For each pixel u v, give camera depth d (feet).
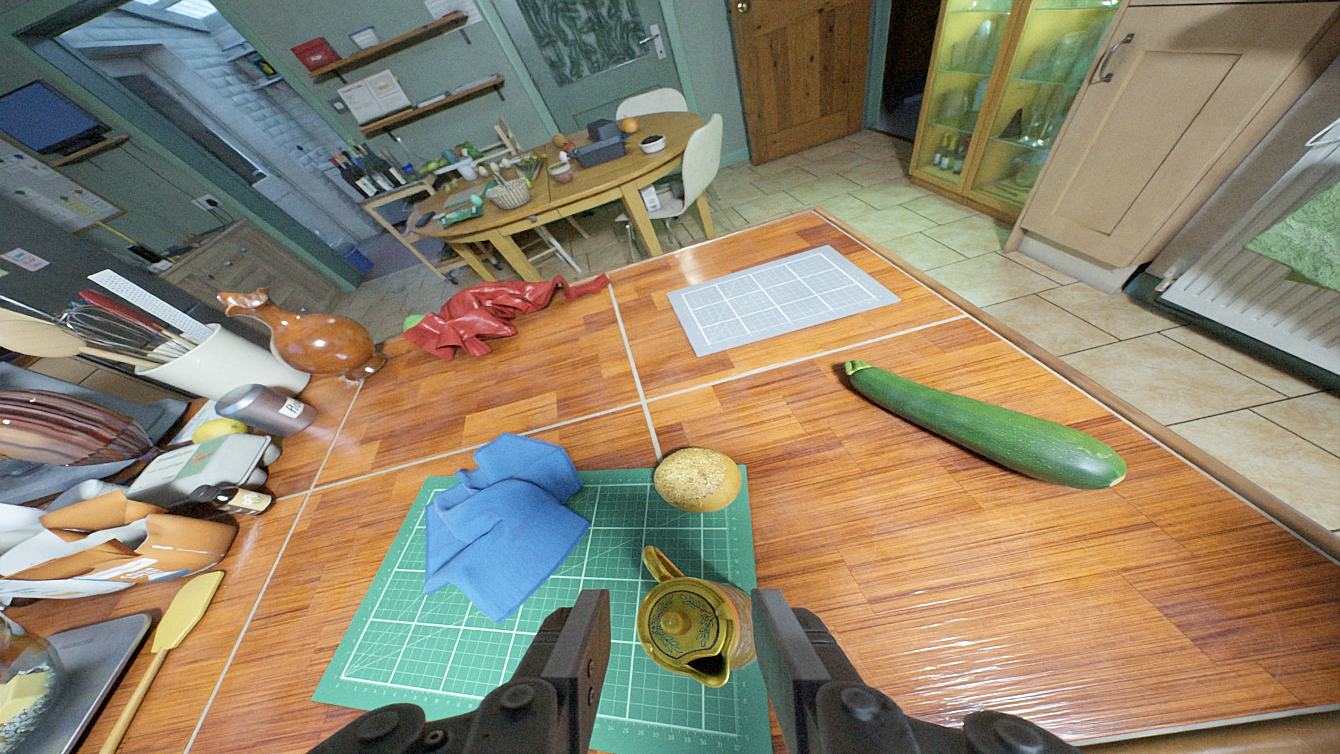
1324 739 0.632
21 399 1.694
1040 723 0.722
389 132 8.480
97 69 7.521
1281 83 2.722
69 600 1.663
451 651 1.087
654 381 1.604
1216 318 3.459
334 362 2.022
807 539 1.042
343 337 2.017
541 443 1.529
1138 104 3.429
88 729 1.233
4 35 6.549
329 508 1.614
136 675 1.320
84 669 1.328
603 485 1.321
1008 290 4.900
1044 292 4.730
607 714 0.898
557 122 8.819
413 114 7.707
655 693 0.901
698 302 1.874
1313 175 2.652
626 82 8.409
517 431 1.622
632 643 0.981
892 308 1.522
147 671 1.287
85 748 1.193
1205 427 3.328
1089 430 1.036
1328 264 2.490
